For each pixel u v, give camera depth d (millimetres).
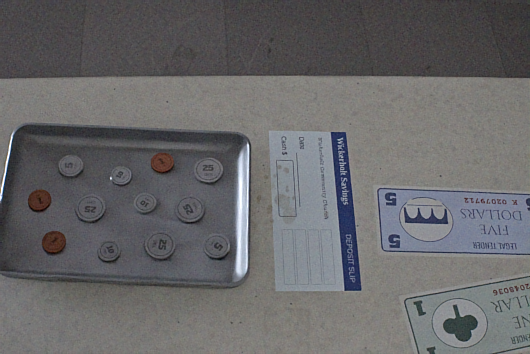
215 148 684
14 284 610
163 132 675
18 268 613
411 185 686
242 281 608
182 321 606
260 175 679
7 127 683
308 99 724
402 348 608
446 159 703
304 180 680
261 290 625
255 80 730
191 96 715
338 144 701
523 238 667
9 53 1650
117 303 609
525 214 679
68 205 646
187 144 682
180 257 631
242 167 673
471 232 666
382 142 706
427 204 677
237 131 700
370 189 680
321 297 626
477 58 1746
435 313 625
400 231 661
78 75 1634
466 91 745
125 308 608
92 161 669
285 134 702
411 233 661
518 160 709
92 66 1648
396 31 1766
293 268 637
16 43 1666
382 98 732
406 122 720
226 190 665
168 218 648
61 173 658
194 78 726
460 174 696
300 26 1749
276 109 715
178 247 635
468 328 620
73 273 615
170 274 622
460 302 632
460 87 746
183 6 1753
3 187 633
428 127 719
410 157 701
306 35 1737
